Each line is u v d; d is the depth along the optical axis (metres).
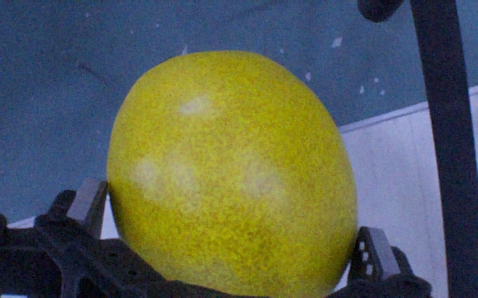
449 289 0.123
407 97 1.120
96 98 1.462
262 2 1.286
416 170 0.318
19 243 0.212
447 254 0.120
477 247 0.118
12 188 1.558
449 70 0.103
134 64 1.422
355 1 1.191
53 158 1.502
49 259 0.214
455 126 0.107
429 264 0.309
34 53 1.583
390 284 0.219
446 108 0.106
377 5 0.115
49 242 0.207
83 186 0.249
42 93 1.549
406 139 0.323
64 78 1.520
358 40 1.178
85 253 0.192
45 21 1.580
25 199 1.531
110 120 1.433
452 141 0.108
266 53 1.267
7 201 1.561
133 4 1.448
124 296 0.178
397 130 0.326
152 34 1.409
